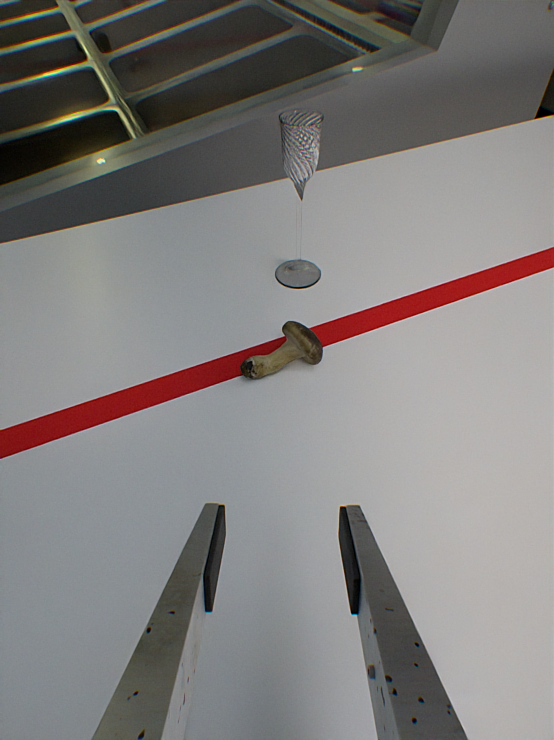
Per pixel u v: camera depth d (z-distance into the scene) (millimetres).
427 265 429
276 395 331
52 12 1282
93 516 274
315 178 542
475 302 394
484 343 362
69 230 478
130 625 236
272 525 269
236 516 273
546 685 217
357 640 230
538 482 284
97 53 1001
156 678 95
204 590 127
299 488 284
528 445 301
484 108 739
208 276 424
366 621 116
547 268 422
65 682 221
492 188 519
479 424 312
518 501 276
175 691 94
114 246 458
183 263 438
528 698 214
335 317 384
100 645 230
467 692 215
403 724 86
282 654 226
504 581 247
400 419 316
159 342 369
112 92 857
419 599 241
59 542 264
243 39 1049
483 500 277
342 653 226
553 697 214
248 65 856
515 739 204
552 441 303
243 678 220
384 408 322
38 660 227
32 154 815
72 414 323
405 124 701
